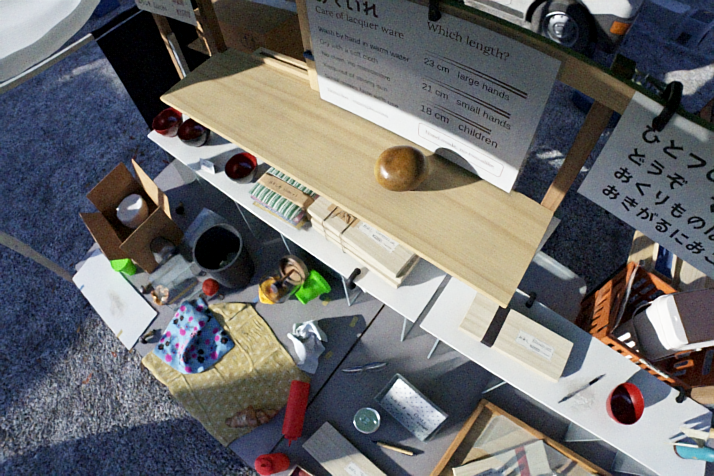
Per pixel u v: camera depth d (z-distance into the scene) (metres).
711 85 2.767
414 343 1.129
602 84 0.396
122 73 1.137
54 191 2.337
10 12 0.782
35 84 3.077
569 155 0.537
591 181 0.517
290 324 1.167
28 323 1.838
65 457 1.482
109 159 2.437
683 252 0.476
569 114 2.488
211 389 1.067
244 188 1.087
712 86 2.740
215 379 1.083
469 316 0.853
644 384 0.770
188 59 1.366
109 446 1.515
